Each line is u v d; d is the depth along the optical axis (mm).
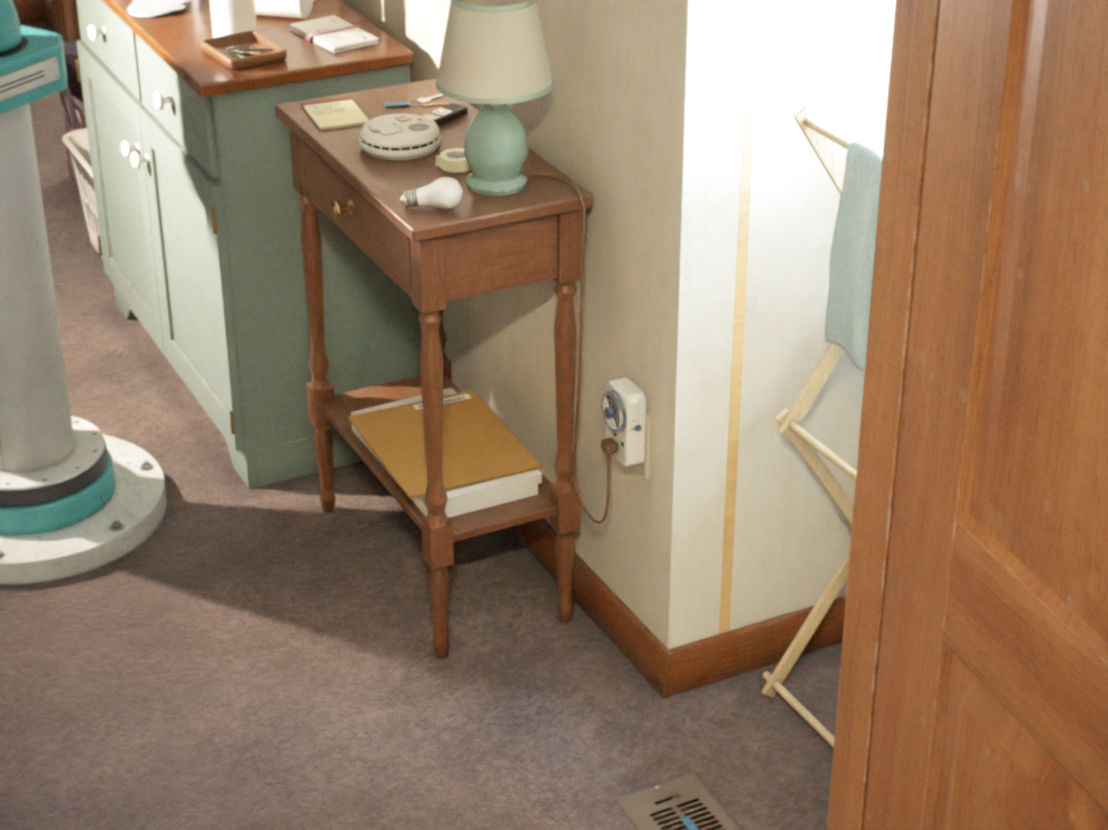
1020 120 1728
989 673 1930
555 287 3131
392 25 3711
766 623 3285
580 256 3100
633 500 3213
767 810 2998
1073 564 1758
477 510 3302
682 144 2809
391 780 3061
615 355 3155
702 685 3268
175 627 3422
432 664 3326
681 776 3063
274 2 3704
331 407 3617
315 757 3111
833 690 3261
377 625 3426
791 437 3028
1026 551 1838
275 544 3654
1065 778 1845
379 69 3572
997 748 1942
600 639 3389
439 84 2970
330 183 3270
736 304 2973
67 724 3185
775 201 2922
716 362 3004
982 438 1881
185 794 3033
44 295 3496
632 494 3211
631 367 3113
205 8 3797
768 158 2883
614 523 3299
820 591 3320
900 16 1934
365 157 3176
